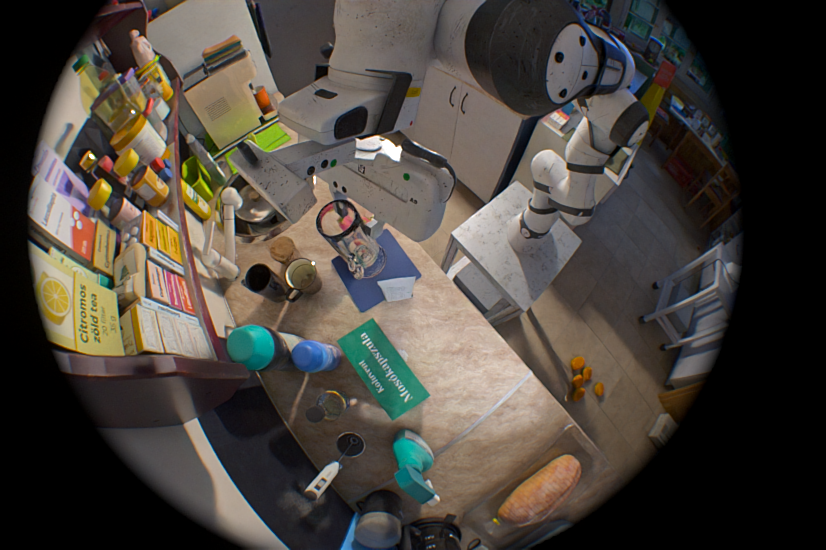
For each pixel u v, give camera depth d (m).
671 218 1.662
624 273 1.481
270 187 0.163
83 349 0.079
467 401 0.520
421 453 0.375
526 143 1.329
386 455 0.461
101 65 0.367
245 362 0.366
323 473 0.322
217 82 0.804
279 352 0.434
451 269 1.508
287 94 2.228
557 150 1.103
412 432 0.475
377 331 0.534
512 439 0.449
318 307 0.671
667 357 1.048
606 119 0.337
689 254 1.431
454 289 0.674
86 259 0.151
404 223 0.255
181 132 1.054
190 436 0.229
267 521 0.187
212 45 0.858
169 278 0.219
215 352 0.212
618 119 0.312
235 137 1.041
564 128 1.068
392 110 0.189
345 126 0.179
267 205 0.904
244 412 0.404
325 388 0.558
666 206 1.740
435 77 1.428
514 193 1.042
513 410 0.491
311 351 0.441
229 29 0.853
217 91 0.831
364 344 0.521
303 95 0.186
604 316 1.351
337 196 0.329
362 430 0.499
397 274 0.705
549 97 0.139
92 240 0.169
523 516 0.264
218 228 0.822
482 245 0.932
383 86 0.182
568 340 1.319
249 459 0.297
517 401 0.502
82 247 0.149
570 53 0.112
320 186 0.884
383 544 0.287
